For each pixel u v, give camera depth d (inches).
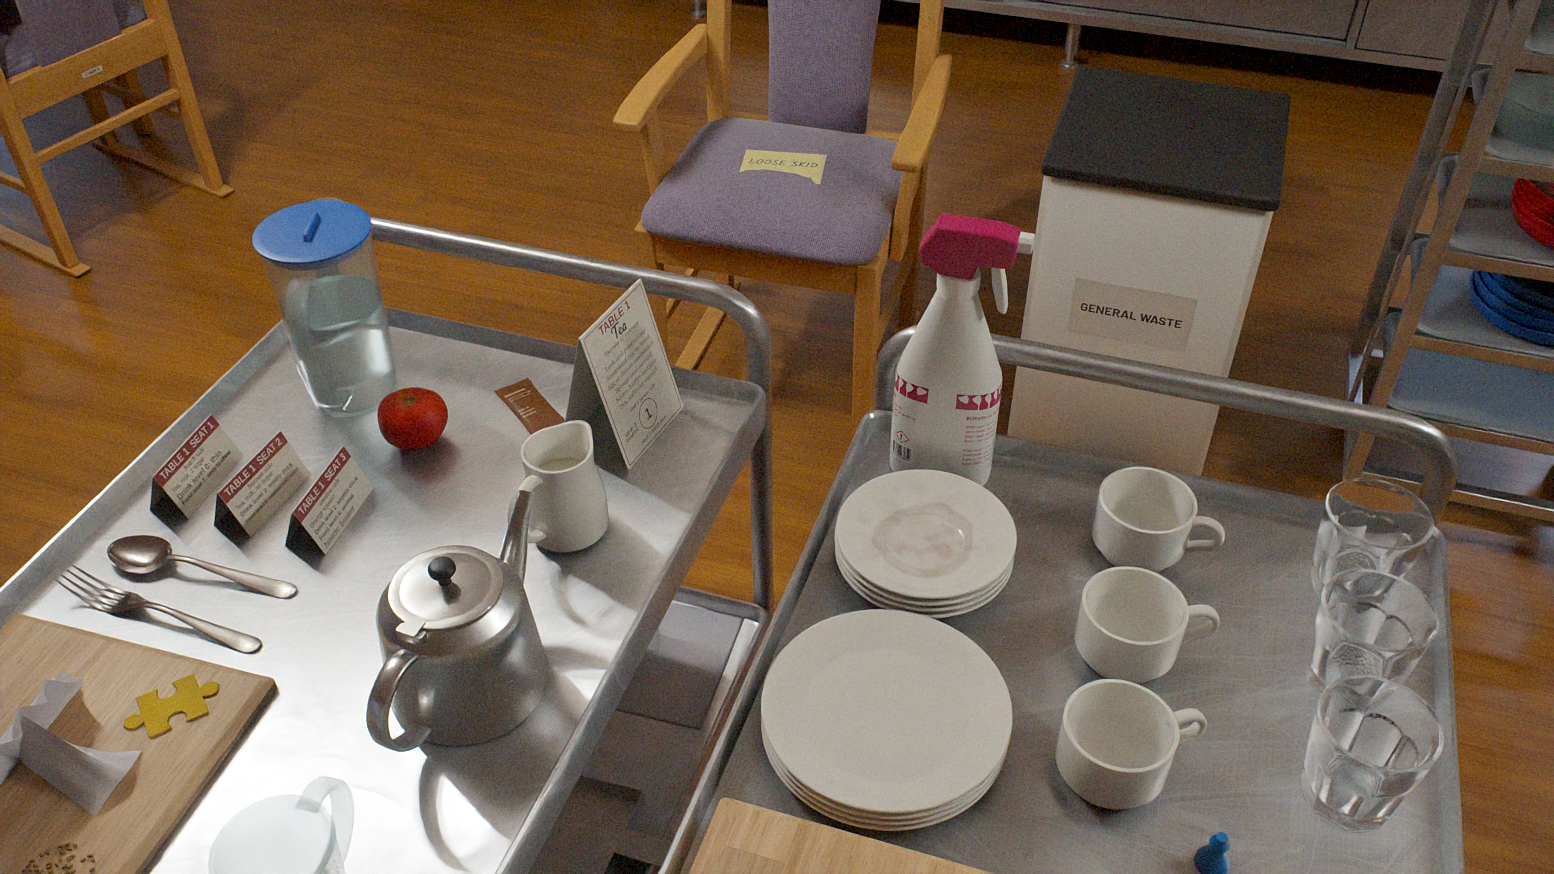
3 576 92.02
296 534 47.36
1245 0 139.30
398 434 49.23
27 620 43.70
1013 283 118.29
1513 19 69.88
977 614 44.40
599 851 52.23
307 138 138.78
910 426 47.47
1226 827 38.27
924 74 97.89
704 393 53.17
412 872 37.30
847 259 89.36
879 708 40.12
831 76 99.57
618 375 48.73
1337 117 141.33
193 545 46.97
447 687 38.87
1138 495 47.01
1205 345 88.56
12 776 39.14
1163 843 37.89
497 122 141.24
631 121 91.12
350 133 139.56
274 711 41.51
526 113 142.74
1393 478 90.05
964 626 44.01
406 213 127.56
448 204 128.77
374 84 148.02
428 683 38.81
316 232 48.23
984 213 127.14
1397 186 130.60
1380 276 96.01
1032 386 95.27
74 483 99.11
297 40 156.67
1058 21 145.72
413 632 37.95
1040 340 92.56
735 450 49.52
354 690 42.11
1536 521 95.48
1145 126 87.12
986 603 44.77
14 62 111.22
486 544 46.95
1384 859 37.48
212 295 117.39
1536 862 74.99
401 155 136.01
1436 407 89.55
